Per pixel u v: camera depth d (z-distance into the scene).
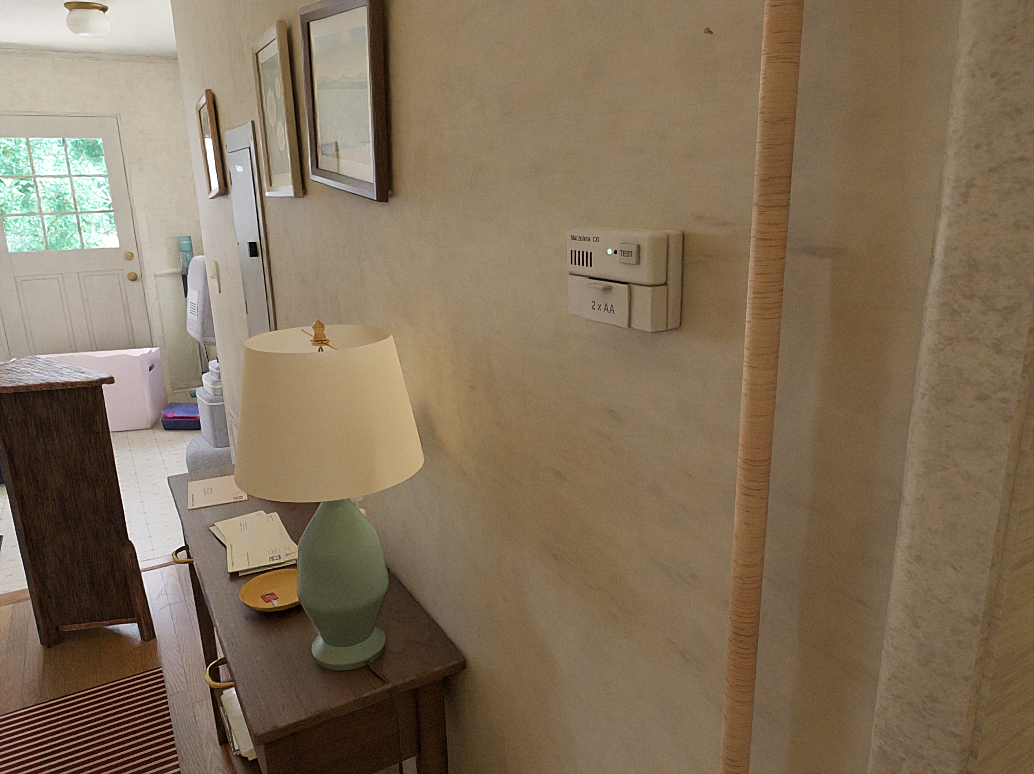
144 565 3.110
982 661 0.432
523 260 0.819
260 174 1.879
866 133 0.447
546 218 0.766
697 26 0.550
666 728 0.720
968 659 0.433
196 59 2.435
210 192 2.443
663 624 0.699
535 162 0.768
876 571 0.488
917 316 0.437
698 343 0.600
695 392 0.612
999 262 0.382
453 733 1.260
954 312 0.403
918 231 0.429
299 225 1.625
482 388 0.958
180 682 2.369
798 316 0.511
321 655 1.129
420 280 1.081
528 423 0.866
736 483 0.539
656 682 0.723
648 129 0.612
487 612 1.055
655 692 0.727
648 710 0.742
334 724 1.092
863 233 0.459
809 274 0.498
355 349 0.969
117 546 2.517
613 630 0.776
